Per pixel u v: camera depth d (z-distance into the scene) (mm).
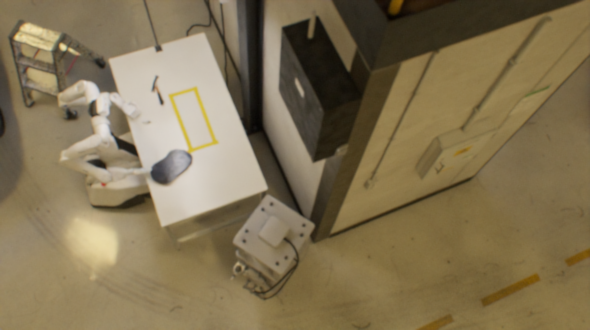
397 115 2787
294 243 3808
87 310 4330
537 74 3139
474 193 4988
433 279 4623
